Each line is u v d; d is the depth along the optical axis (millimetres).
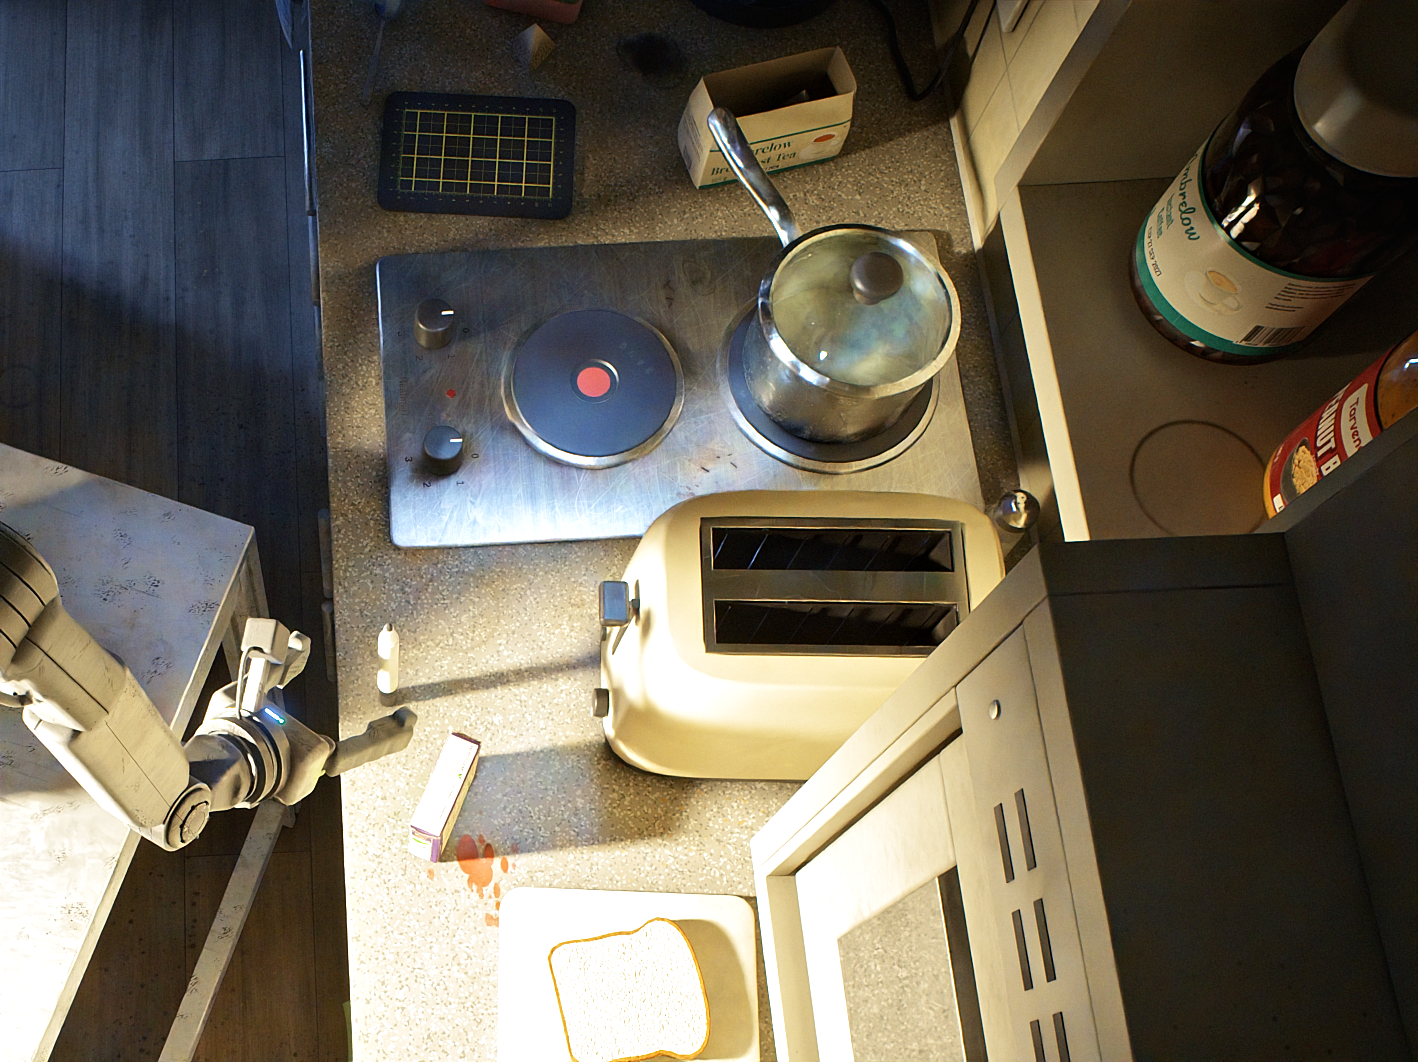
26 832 1194
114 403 2292
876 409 1166
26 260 2366
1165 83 581
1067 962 433
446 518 1216
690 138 1284
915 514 1006
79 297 2345
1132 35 557
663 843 1143
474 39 1355
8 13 2503
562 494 1220
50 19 2497
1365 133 505
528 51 1335
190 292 2344
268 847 1946
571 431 1227
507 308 1269
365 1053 1103
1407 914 391
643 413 1230
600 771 1160
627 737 1106
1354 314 613
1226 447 598
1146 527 588
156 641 1238
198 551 1260
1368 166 512
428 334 1240
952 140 1315
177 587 1251
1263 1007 400
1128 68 572
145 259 2362
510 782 1159
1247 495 592
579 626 1194
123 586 1252
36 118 2441
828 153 1298
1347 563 407
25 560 665
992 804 479
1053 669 432
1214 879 409
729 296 1268
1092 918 416
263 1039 2018
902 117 1323
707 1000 1085
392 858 1144
